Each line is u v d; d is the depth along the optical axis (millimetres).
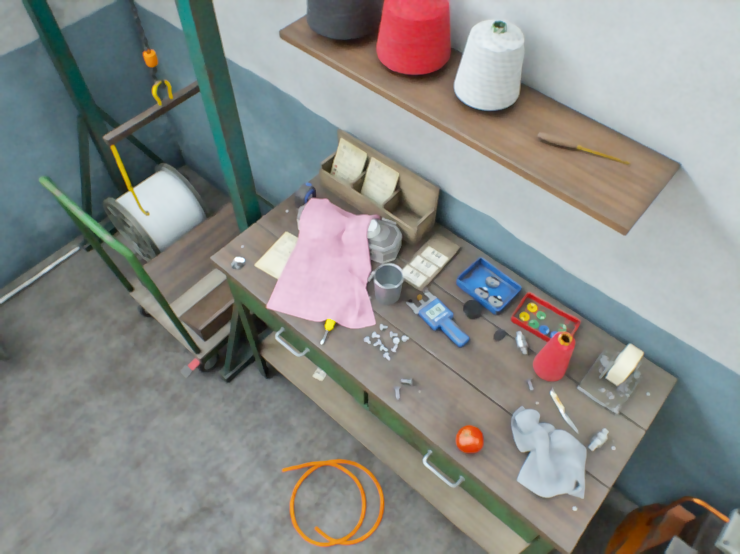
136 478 2126
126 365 2381
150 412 2269
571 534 1290
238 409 2280
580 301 1598
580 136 1173
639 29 1025
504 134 1174
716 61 973
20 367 2370
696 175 1128
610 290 1492
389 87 1253
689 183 1149
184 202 2510
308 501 2088
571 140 1166
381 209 1727
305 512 2067
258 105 2116
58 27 2022
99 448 2187
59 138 2395
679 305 1367
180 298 2346
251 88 2073
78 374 2356
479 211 1647
